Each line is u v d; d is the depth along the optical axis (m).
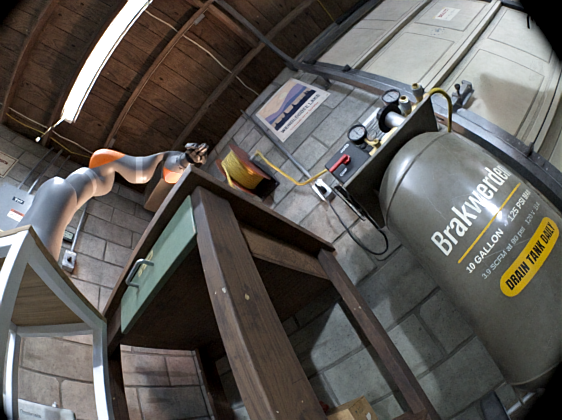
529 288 0.162
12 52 0.758
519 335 0.159
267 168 1.385
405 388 0.428
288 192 1.212
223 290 0.294
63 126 1.481
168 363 1.080
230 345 0.248
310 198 1.088
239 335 0.246
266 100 1.790
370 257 0.787
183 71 1.684
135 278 0.557
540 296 0.143
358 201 0.508
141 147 1.975
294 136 1.347
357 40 1.250
